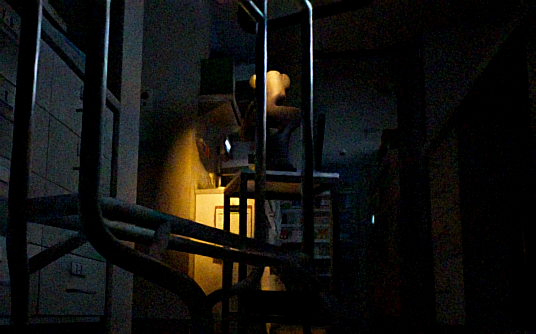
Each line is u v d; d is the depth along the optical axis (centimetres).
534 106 141.4
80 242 79.5
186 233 79.2
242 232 253.1
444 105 332.8
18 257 69.9
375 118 631.7
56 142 165.1
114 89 217.2
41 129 155.8
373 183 538.1
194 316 63.9
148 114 358.6
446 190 229.4
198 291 63.9
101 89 64.2
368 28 434.8
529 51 144.3
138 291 342.3
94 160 62.7
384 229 527.8
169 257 341.1
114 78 218.0
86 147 62.9
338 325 107.0
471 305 204.4
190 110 352.5
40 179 155.0
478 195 209.5
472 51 333.9
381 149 492.2
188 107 353.1
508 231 200.7
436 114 333.1
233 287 125.8
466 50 334.7
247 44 466.5
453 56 335.9
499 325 201.3
